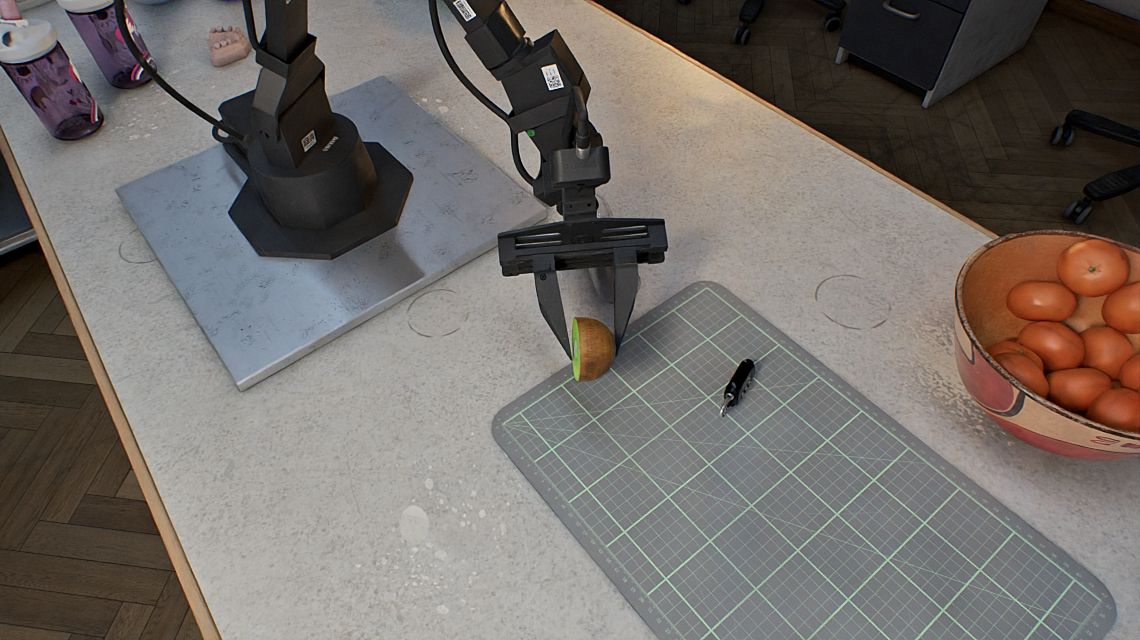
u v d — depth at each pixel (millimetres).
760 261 788
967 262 639
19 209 1859
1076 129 2292
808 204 845
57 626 1398
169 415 684
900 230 812
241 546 598
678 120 960
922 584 556
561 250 623
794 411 660
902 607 545
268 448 657
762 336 717
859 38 2433
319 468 642
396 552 590
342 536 600
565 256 624
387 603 564
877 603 548
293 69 692
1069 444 573
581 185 574
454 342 729
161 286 794
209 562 590
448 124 971
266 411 683
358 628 552
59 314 1925
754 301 751
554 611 555
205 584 578
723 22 2796
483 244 799
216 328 732
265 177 765
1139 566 563
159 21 1183
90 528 1527
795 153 907
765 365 694
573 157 548
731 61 2615
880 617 541
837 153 904
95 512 1551
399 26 1147
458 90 1023
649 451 638
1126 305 618
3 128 1000
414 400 686
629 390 681
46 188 911
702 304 746
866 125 2342
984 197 2101
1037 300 647
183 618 1400
